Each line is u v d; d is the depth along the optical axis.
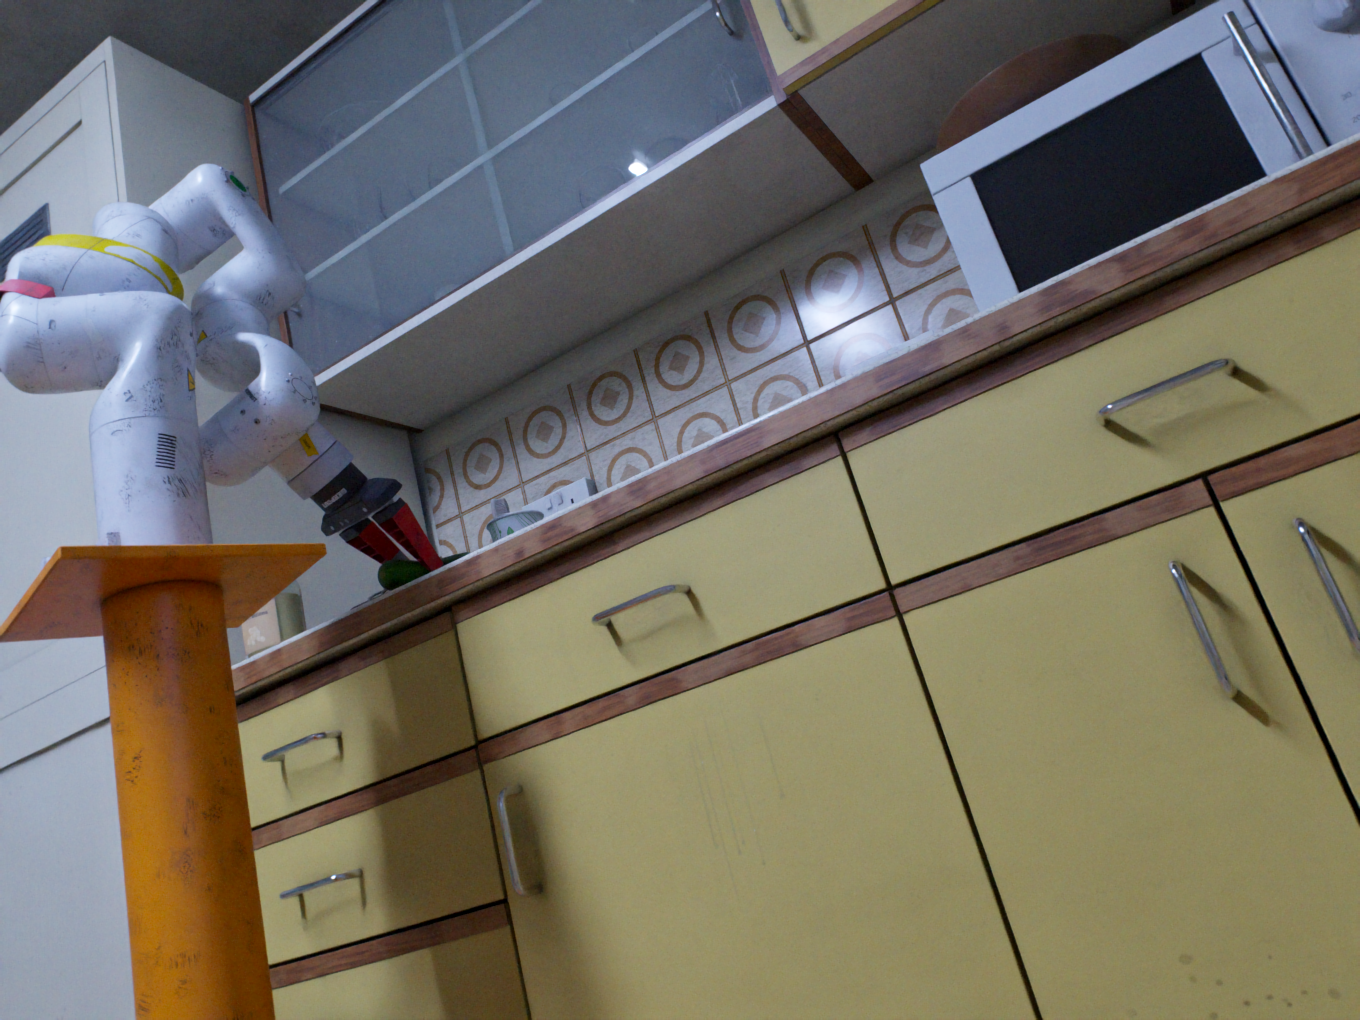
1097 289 0.845
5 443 1.744
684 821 0.978
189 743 0.874
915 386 0.914
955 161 1.129
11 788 1.576
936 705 0.878
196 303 1.238
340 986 1.155
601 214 1.511
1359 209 0.779
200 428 1.089
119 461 0.951
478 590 1.145
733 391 1.693
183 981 0.806
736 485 1.006
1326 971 0.717
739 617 0.983
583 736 1.049
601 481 1.797
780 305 1.675
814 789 0.920
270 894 1.231
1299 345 0.786
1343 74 0.953
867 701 0.908
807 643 0.943
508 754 1.090
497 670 1.117
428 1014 1.089
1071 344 0.869
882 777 0.891
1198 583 0.795
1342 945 0.715
